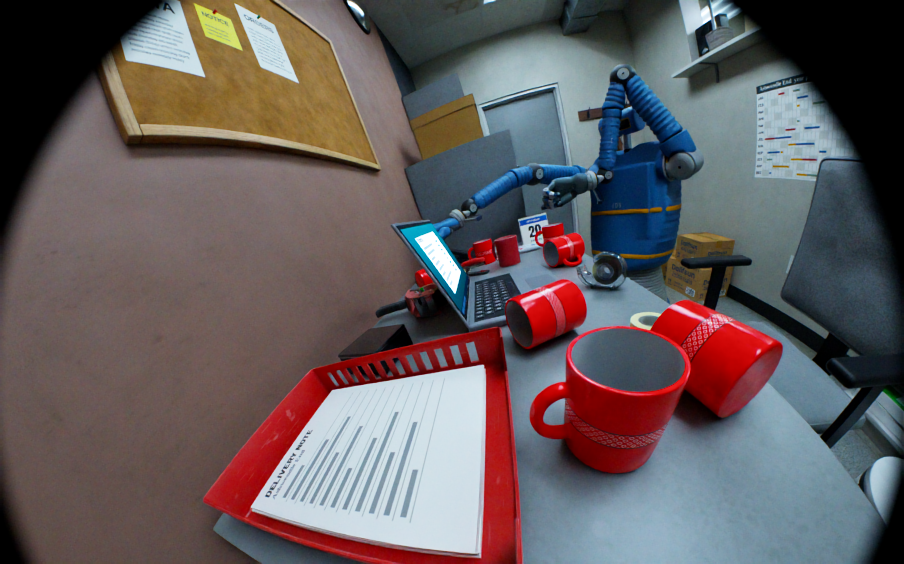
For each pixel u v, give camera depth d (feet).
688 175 1.933
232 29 0.615
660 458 0.492
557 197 3.104
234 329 1.020
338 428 0.940
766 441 0.375
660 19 2.004
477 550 0.445
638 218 2.776
